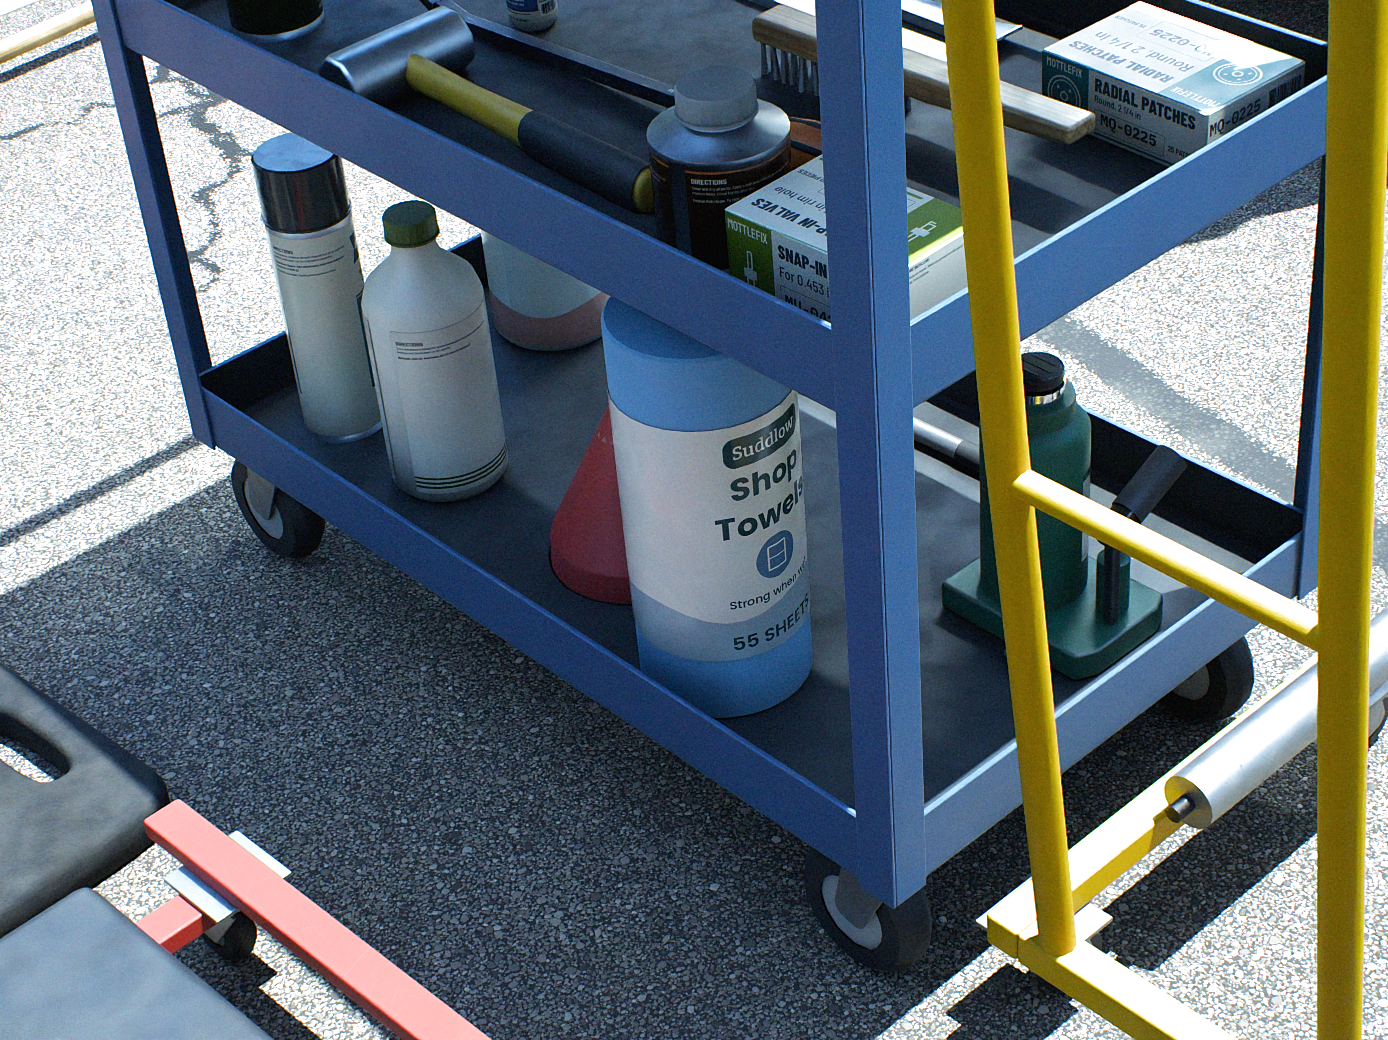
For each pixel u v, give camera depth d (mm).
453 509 1843
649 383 1482
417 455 1822
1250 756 1551
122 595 2006
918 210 1342
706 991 1613
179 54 1678
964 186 1130
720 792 1764
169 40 1680
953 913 1652
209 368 1933
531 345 2005
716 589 1564
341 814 1776
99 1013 1494
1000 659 1656
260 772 1820
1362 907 1235
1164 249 1403
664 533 1547
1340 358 1009
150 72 2789
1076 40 1525
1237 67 1480
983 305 1169
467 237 2433
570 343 2001
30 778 1790
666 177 1394
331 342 1872
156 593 2005
